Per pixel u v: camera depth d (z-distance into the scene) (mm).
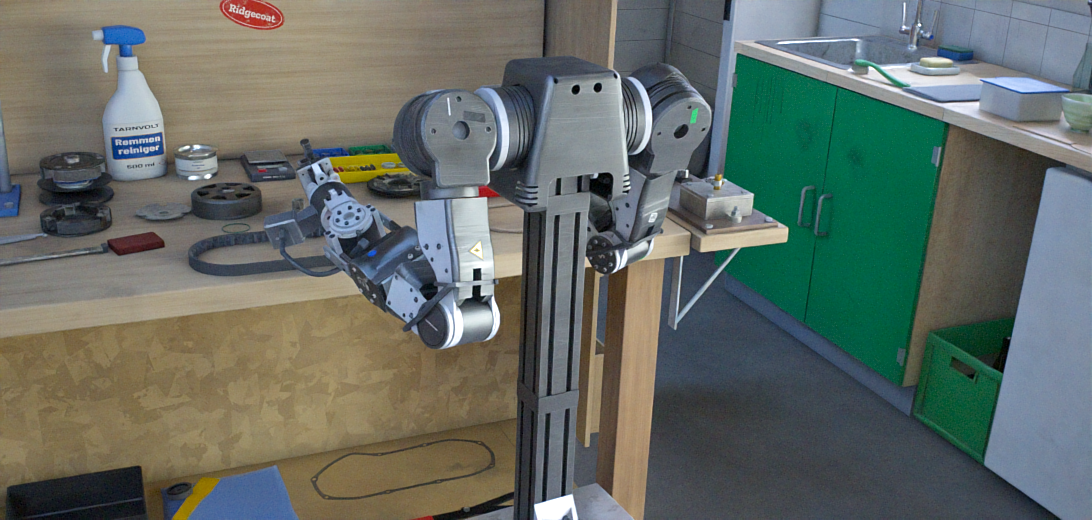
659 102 1341
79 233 1656
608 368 1906
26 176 1929
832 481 2741
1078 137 2481
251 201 1764
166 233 1682
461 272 1218
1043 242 2502
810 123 3253
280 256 1608
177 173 1950
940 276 2926
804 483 2727
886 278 3011
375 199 1877
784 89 3355
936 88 2881
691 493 2665
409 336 2357
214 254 1606
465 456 2375
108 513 2130
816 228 3215
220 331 2187
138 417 2185
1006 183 2898
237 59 2014
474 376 2458
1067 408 2485
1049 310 2506
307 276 1542
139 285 1488
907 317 2949
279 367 2265
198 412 2231
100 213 1683
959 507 2649
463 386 2456
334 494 2223
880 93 2936
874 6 3800
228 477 2268
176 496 2170
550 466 1466
